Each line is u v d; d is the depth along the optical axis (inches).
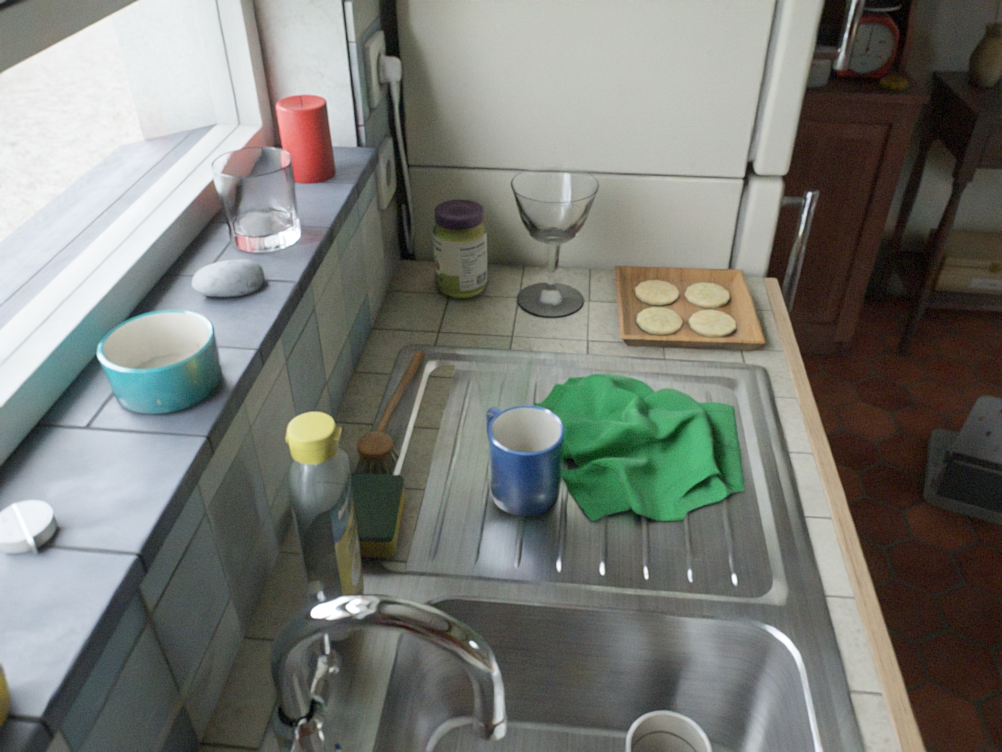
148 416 26.56
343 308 42.52
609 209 51.99
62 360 27.31
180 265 34.39
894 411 99.22
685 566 34.56
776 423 41.39
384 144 48.19
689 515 36.87
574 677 34.97
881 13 88.30
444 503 37.37
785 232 98.15
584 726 36.62
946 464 85.70
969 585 78.52
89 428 26.10
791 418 41.94
